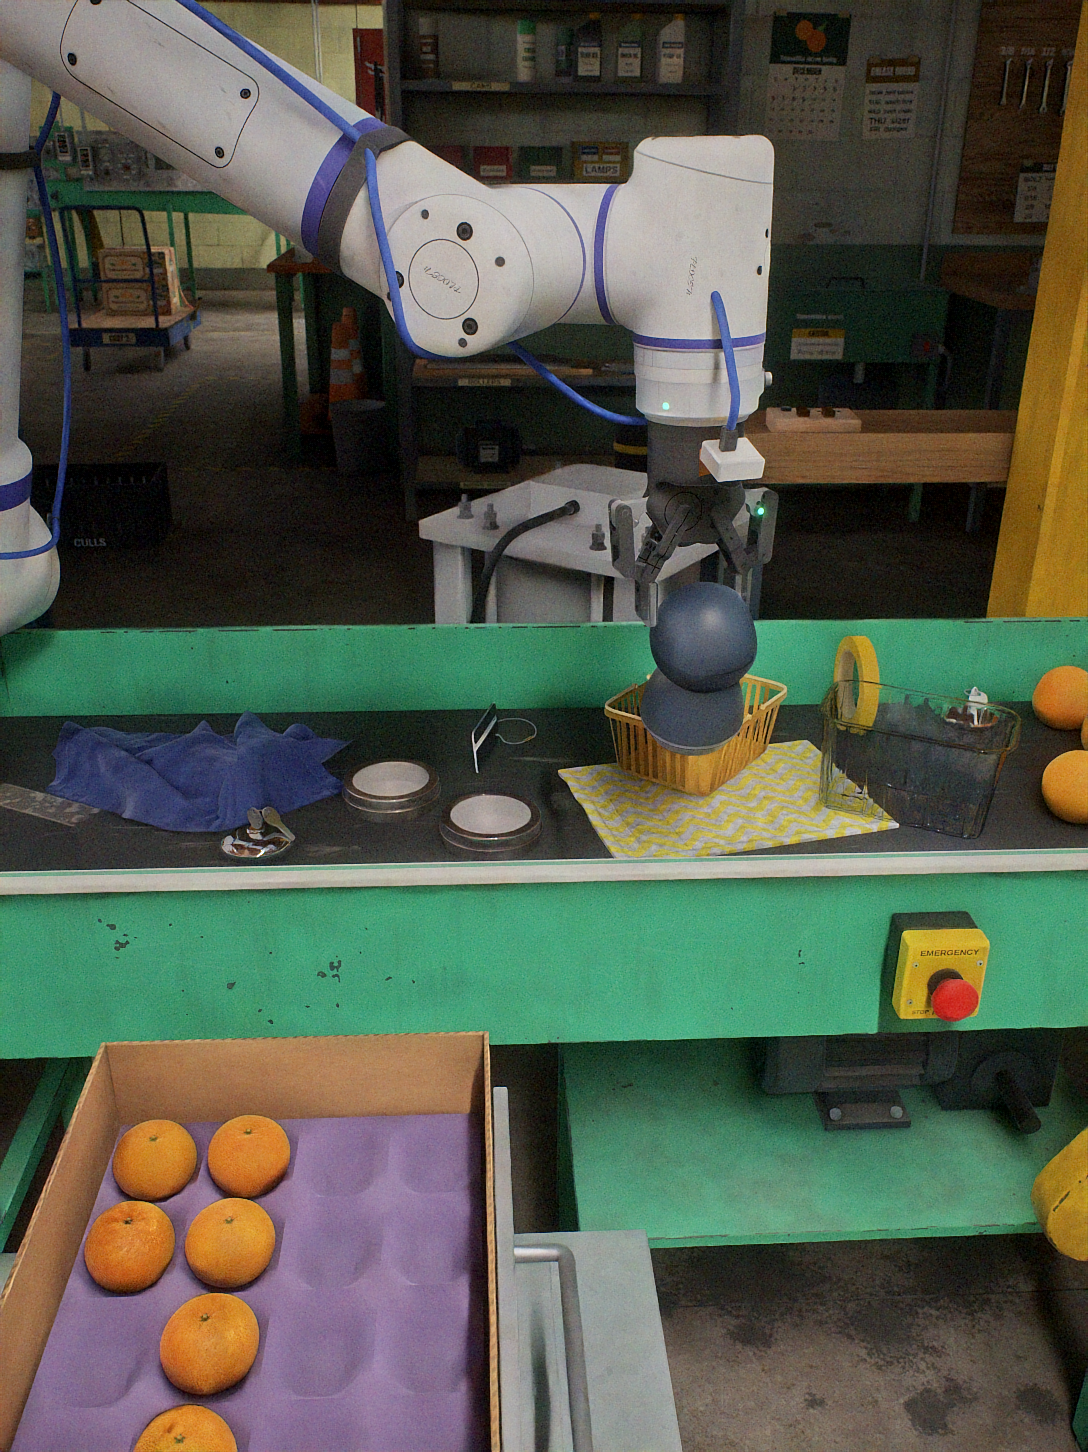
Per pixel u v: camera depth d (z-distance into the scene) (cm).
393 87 454.7
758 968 120.8
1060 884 118.8
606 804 132.1
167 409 719.9
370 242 83.9
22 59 88.2
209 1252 84.8
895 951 118.1
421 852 123.8
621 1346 104.9
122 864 121.3
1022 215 525.1
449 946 117.8
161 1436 71.9
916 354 492.7
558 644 153.0
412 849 124.3
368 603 429.4
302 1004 119.5
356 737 147.0
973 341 547.2
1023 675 158.3
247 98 83.7
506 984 119.9
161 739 145.5
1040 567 224.2
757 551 106.0
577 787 135.4
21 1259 77.3
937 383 517.3
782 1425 157.8
